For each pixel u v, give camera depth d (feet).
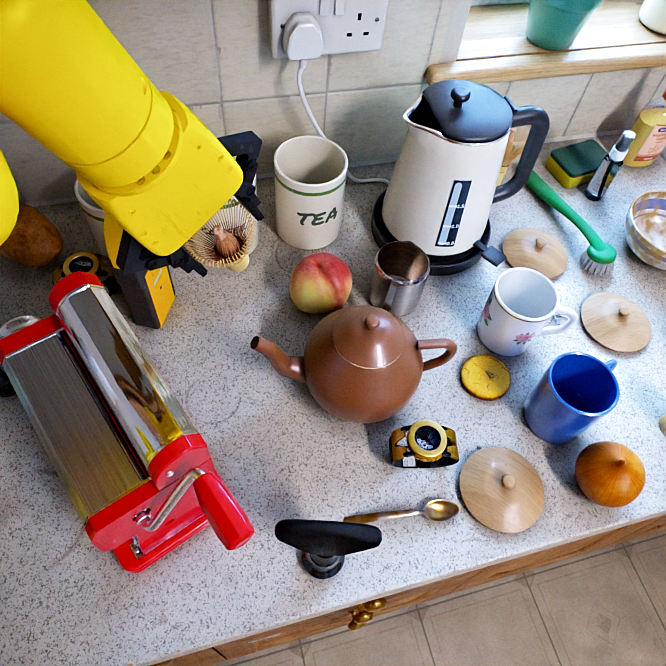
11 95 0.933
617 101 3.269
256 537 2.031
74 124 1.027
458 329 2.590
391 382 2.063
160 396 1.640
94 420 1.732
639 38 3.020
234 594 1.926
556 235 2.963
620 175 3.263
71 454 1.670
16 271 2.566
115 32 2.231
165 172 1.258
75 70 0.952
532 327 2.320
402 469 2.211
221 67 2.466
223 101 2.603
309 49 2.300
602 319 2.607
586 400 2.335
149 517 1.665
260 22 2.350
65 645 1.807
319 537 1.686
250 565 1.979
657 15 2.990
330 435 2.263
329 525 1.682
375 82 2.734
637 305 2.720
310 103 2.734
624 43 2.981
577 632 4.689
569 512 2.172
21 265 2.586
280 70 2.551
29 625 1.829
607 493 2.068
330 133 2.913
